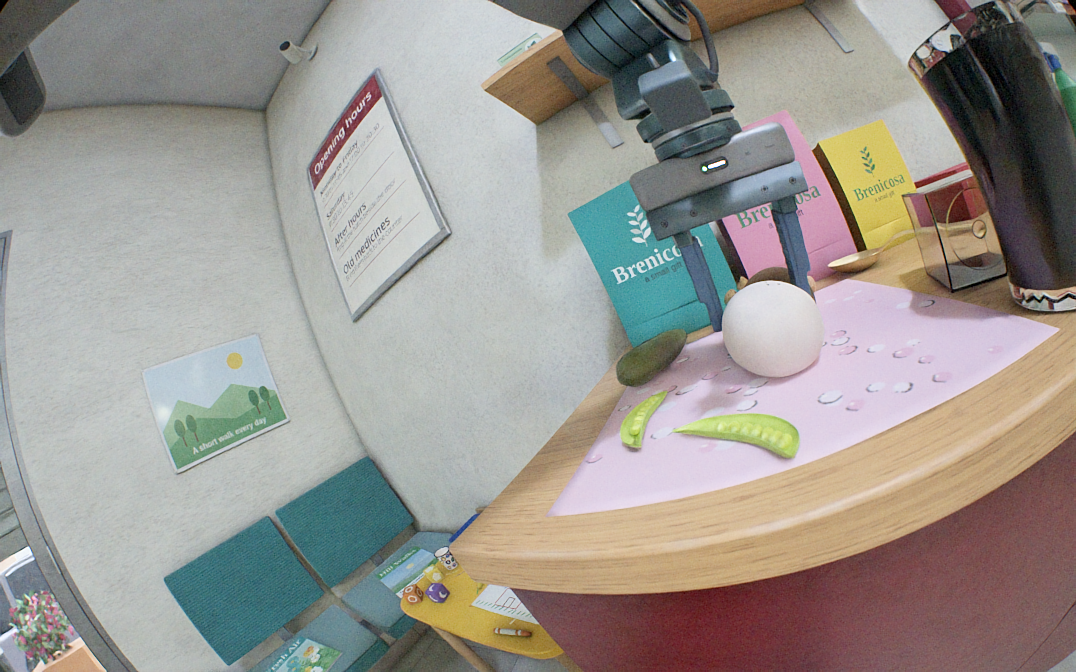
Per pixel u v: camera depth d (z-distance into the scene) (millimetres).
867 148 233
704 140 144
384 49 679
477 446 919
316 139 925
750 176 149
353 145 823
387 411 1084
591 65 153
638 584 114
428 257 810
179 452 605
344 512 1006
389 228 834
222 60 624
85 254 349
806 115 348
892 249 253
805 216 315
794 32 279
